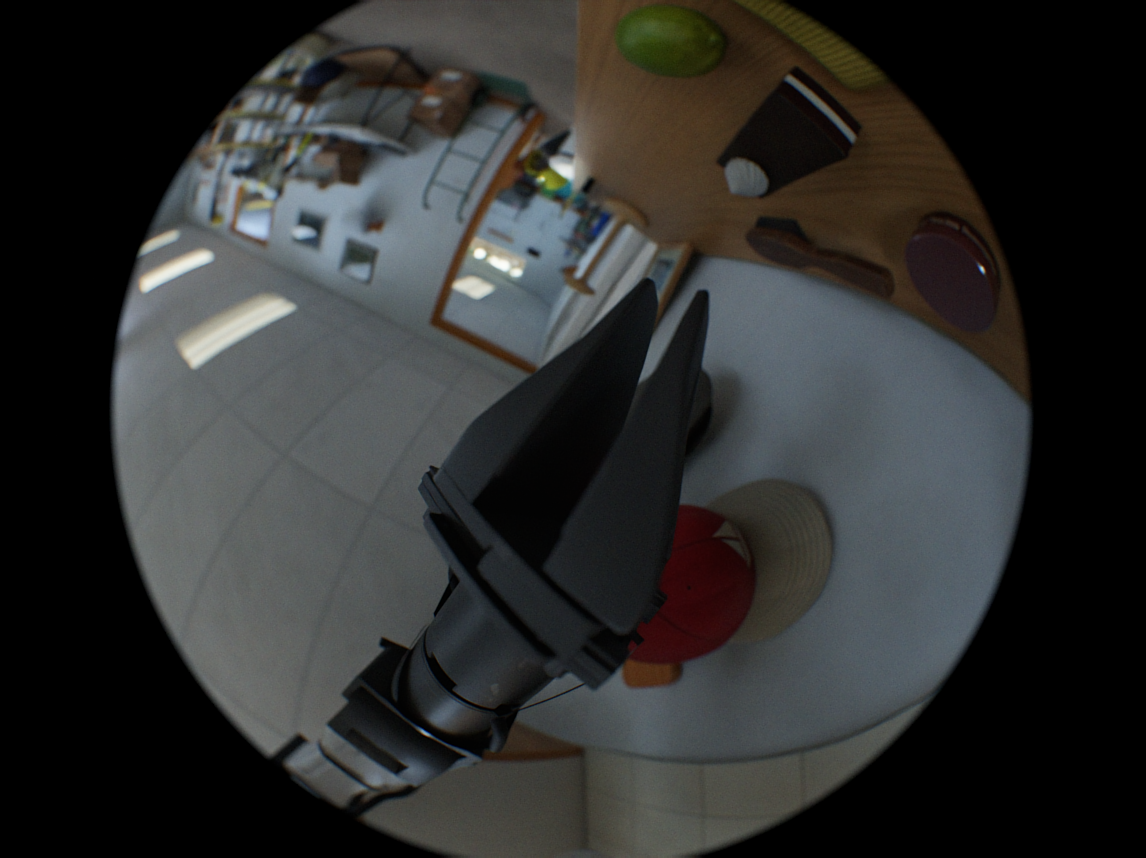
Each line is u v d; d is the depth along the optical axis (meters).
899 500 0.094
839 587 0.112
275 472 0.748
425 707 0.051
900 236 0.059
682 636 0.139
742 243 0.322
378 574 0.820
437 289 2.040
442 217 1.674
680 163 0.221
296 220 1.324
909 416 0.103
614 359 0.072
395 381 1.699
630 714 0.189
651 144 0.212
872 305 0.154
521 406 0.065
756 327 0.333
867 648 0.056
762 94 0.056
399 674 0.064
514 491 0.069
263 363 0.982
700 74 0.054
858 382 0.165
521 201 4.745
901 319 0.117
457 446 0.068
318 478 0.911
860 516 0.125
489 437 0.065
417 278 1.962
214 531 0.329
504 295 4.712
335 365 1.425
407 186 1.458
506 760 0.131
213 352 0.652
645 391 0.054
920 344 0.095
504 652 0.059
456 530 0.065
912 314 0.103
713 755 0.081
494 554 0.052
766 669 0.121
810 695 0.068
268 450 0.773
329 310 1.725
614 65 0.093
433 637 0.068
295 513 0.722
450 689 0.055
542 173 1.965
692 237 0.468
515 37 0.357
